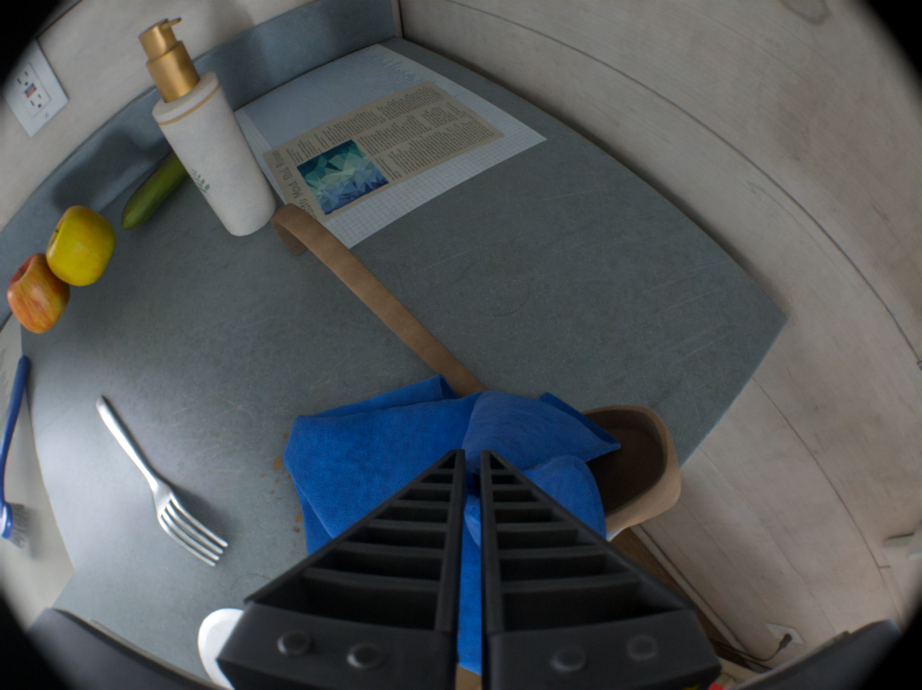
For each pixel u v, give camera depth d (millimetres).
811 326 273
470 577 202
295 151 368
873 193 159
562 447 163
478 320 279
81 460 235
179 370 270
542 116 378
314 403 257
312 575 55
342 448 222
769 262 286
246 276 303
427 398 243
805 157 198
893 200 145
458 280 293
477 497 112
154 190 325
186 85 191
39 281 223
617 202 324
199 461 240
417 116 381
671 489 147
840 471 296
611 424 212
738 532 547
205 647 176
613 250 302
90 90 256
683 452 235
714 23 187
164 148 386
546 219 316
